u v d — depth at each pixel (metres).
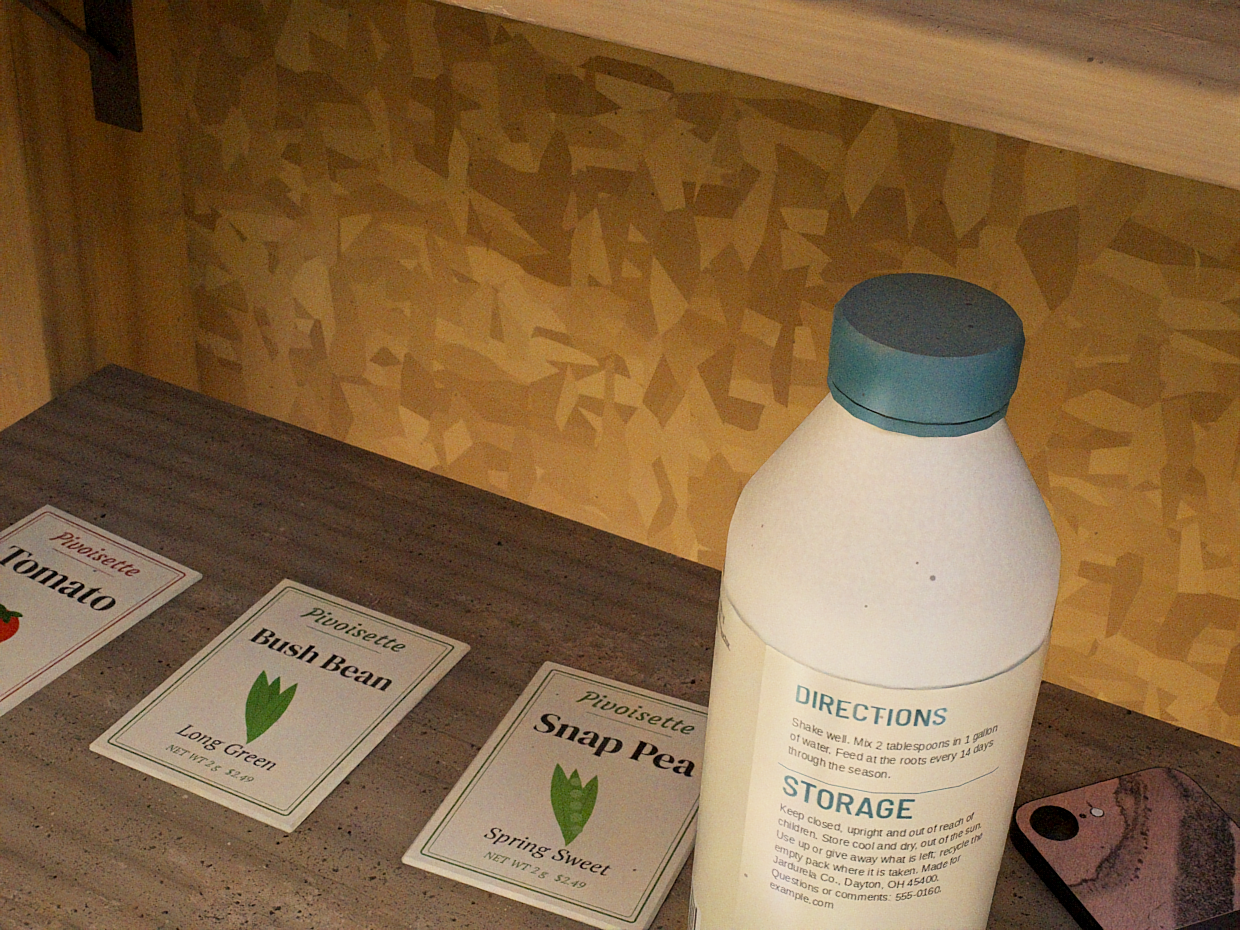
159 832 0.628
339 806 0.643
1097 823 0.642
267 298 0.943
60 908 0.598
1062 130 0.372
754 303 0.811
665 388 0.854
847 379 0.452
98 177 0.877
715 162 0.788
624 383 0.864
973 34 0.373
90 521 0.774
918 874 0.500
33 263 0.818
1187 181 0.698
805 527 0.463
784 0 0.387
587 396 0.877
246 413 0.849
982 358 0.440
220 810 0.638
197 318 0.973
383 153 0.867
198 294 0.964
